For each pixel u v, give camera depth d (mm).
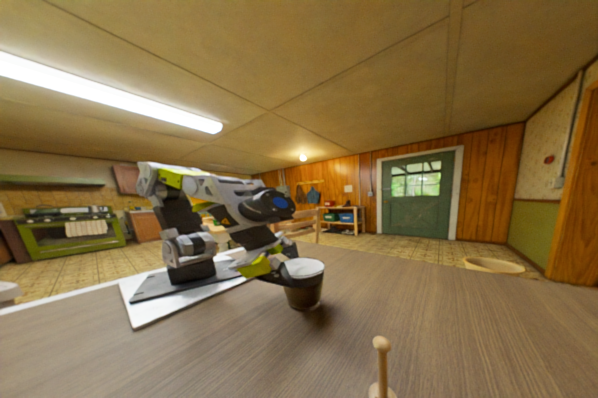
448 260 1656
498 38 838
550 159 1311
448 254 1824
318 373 162
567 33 823
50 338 216
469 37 828
